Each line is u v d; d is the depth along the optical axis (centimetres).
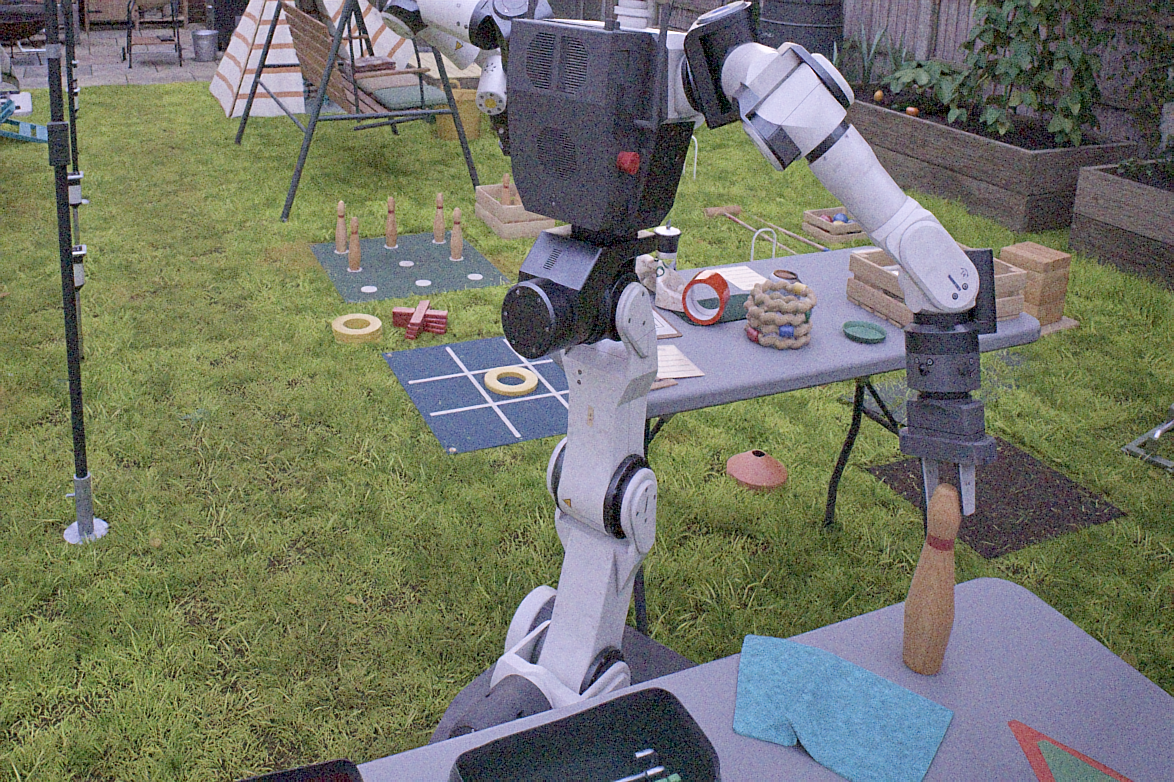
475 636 246.6
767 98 133.3
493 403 363.0
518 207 531.6
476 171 649.2
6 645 237.5
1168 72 574.2
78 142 695.5
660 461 324.9
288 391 364.4
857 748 116.2
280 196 593.0
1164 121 578.0
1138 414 363.6
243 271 478.7
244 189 599.1
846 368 216.7
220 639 242.6
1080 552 282.9
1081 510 305.3
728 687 125.9
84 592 259.4
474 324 425.9
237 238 523.4
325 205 570.8
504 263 500.1
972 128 629.6
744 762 114.7
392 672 235.4
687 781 110.9
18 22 958.1
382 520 292.0
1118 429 354.2
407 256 505.3
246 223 547.2
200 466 314.6
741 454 323.8
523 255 500.4
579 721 110.4
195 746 213.6
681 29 1020.8
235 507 297.5
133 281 457.9
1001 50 691.0
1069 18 640.0
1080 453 333.9
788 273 247.3
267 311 433.0
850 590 266.7
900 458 333.8
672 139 167.0
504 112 218.3
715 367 213.0
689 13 1014.5
